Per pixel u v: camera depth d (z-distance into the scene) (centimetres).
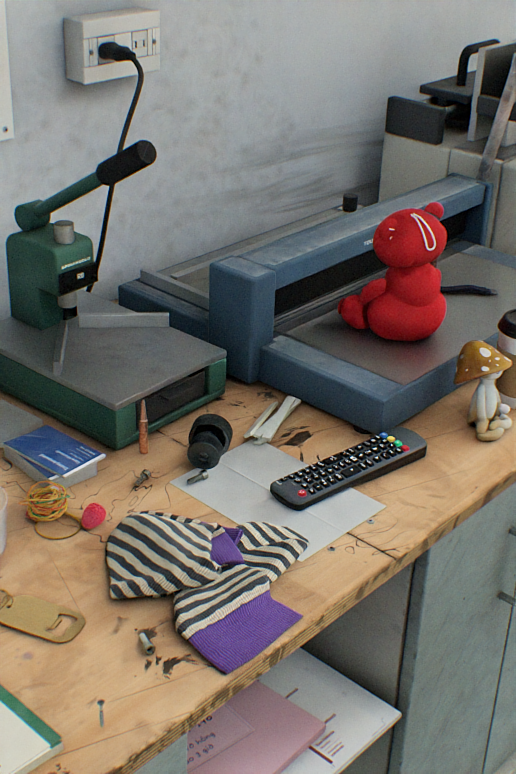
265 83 157.9
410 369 123.2
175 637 91.0
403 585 123.7
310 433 120.4
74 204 138.9
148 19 132.9
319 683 132.4
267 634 91.2
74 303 124.9
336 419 123.3
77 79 129.8
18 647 89.3
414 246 122.4
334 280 138.1
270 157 164.3
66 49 129.4
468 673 141.2
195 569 93.9
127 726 82.3
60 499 104.9
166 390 118.1
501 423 120.8
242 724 124.4
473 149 164.7
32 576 97.2
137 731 81.9
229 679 87.0
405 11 177.0
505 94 150.3
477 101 160.3
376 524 106.0
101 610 93.6
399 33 177.8
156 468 113.2
